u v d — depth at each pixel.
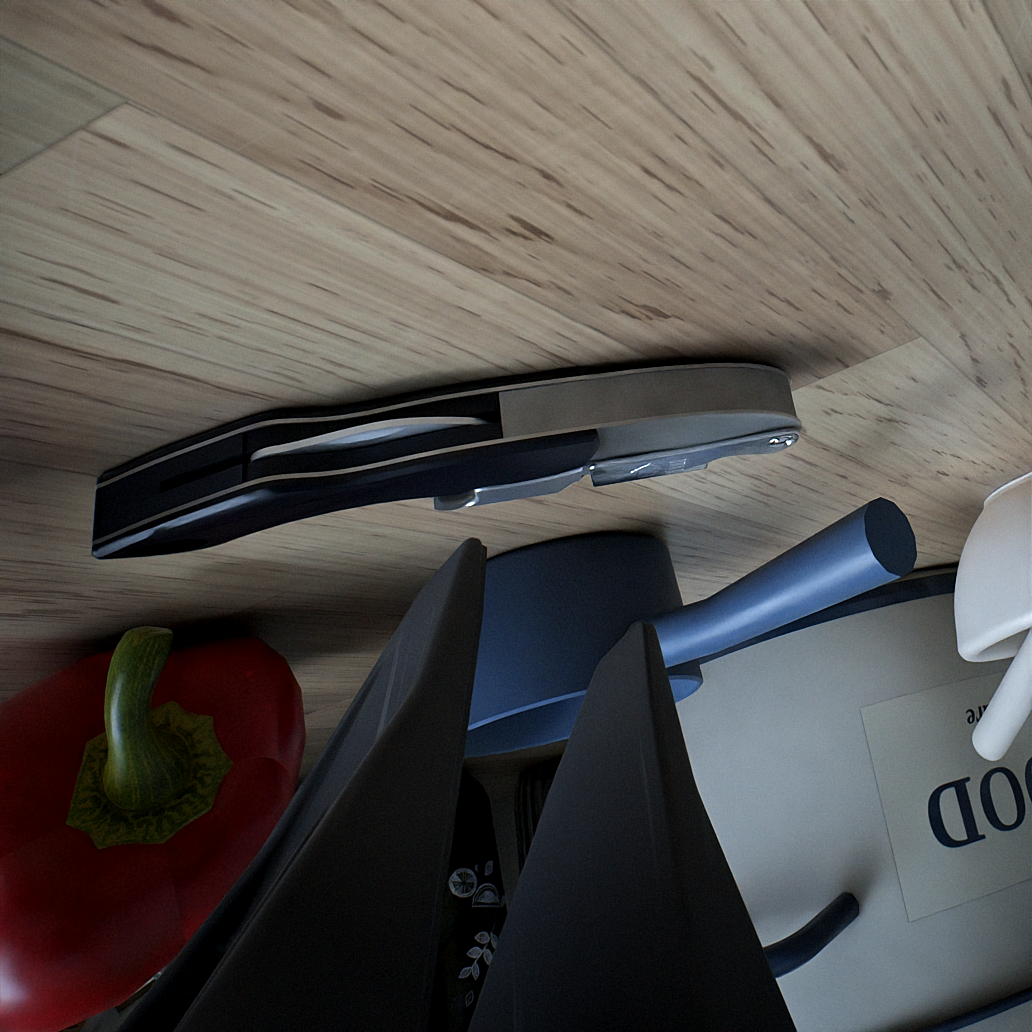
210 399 0.170
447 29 0.116
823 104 0.146
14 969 0.206
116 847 0.224
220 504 0.171
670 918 0.135
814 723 0.410
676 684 0.312
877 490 0.324
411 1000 0.102
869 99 0.148
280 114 0.120
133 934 0.218
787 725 0.411
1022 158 0.174
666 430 0.199
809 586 0.233
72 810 0.224
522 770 0.661
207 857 0.233
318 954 0.098
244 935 0.097
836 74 0.141
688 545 0.320
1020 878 0.399
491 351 0.181
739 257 0.177
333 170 0.131
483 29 0.117
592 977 0.140
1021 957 0.385
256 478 0.172
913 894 0.385
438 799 0.120
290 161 0.127
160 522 0.172
